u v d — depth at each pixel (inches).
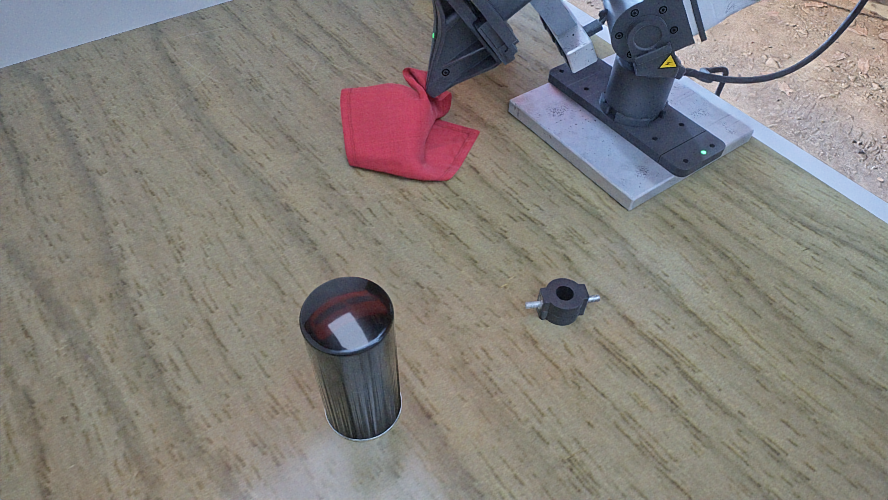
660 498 16.13
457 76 23.02
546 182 23.71
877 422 17.62
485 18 20.49
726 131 24.84
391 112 22.81
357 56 28.95
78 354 18.52
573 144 24.14
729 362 18.78
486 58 22.53
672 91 26.51
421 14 31.49
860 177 68.18
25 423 17.10
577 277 20.77
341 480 16.26
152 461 16.49
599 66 26.93
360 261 21.03
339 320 13.45
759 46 84.73
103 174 23.52
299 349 18.78
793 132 73.06
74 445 16.73
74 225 21.83
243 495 15.97
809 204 23.22
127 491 15.97
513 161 24.45
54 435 16.90
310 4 31.91
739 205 23.12
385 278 20.58
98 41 29.33
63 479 16.14
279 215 22.33
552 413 17.60
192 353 18.62
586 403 17.82
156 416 17.31
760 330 19.55
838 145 71.71
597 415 17.59
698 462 16.76
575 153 23.86
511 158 24.56
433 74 22.73
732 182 23.92
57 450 16.63
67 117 25.66
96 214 22.18
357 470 16.44
